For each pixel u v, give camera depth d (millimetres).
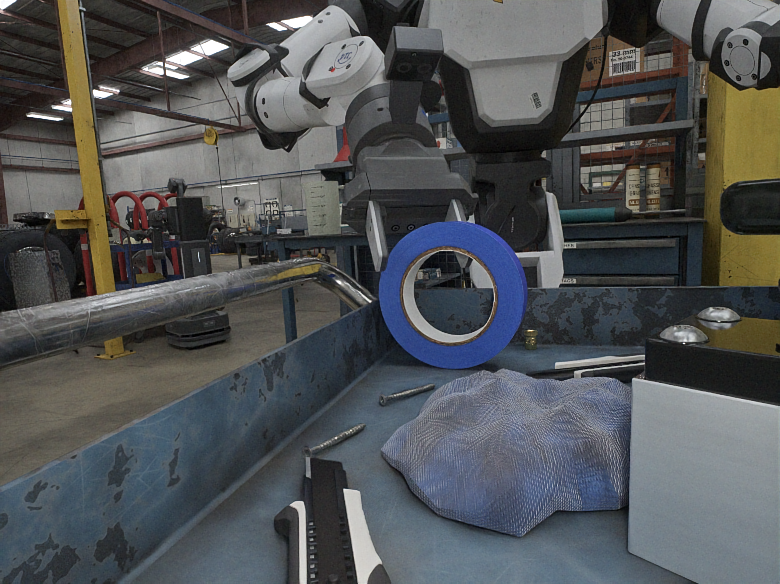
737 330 168
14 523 141
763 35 577
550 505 196
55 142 26154
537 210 874
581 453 209
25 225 7258
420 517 207
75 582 159
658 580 163
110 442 172
